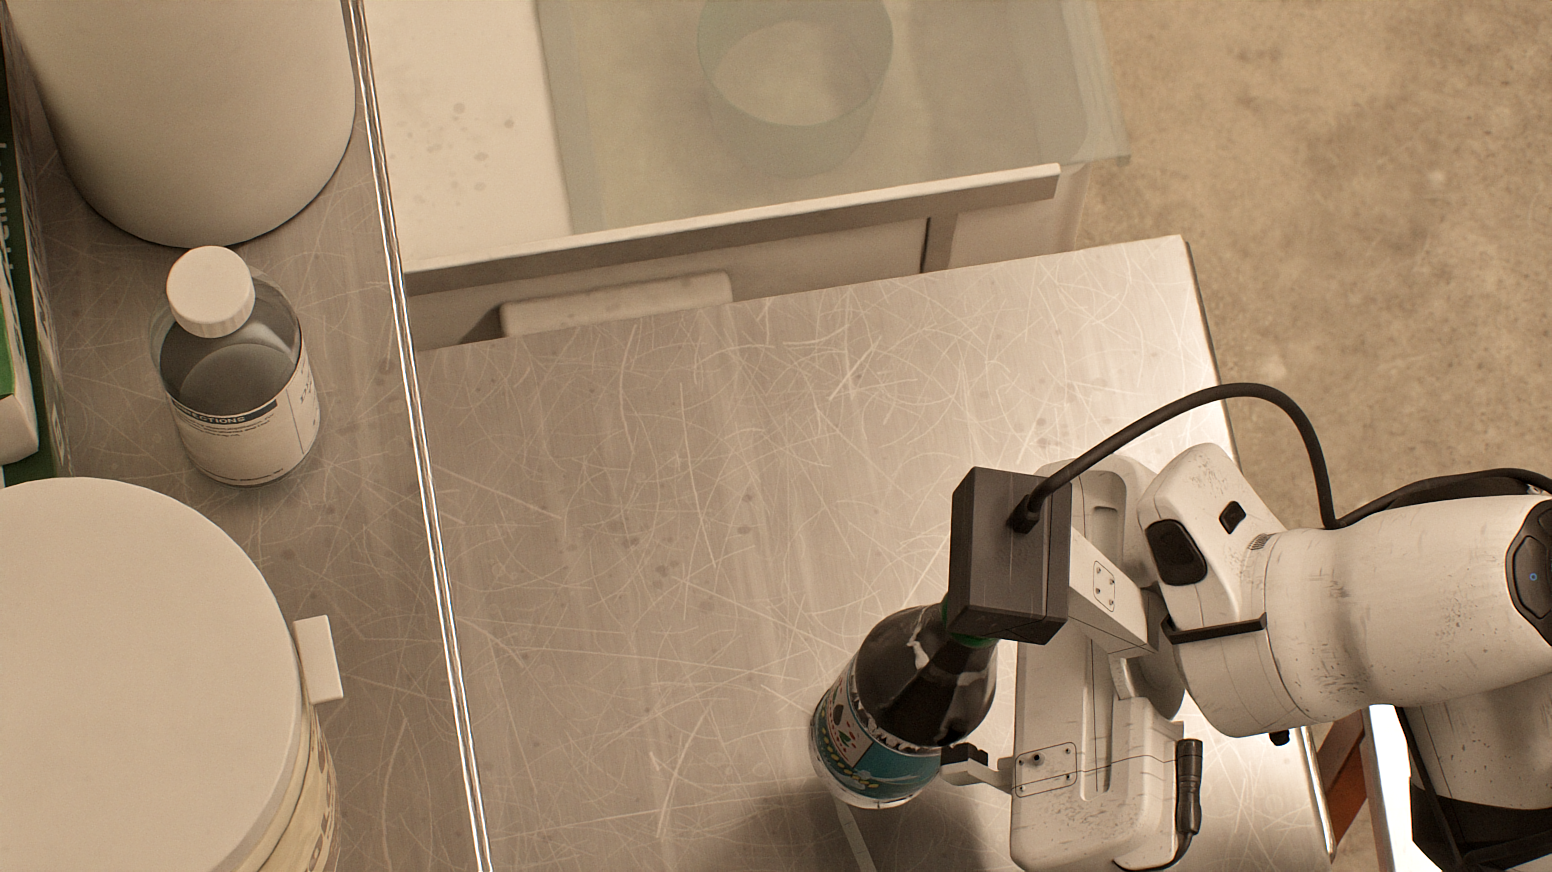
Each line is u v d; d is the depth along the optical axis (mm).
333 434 1479
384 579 1458
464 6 2266
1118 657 1714
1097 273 2056
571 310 2265
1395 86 3105
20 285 1429
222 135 1417
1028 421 2025
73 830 1244
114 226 1510
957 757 1774
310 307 1498
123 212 1488
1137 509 1677
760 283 2311
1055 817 1718
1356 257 3049
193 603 1273
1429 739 1708
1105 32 3117
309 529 1465
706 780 1950
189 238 1495
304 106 1444
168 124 1400
